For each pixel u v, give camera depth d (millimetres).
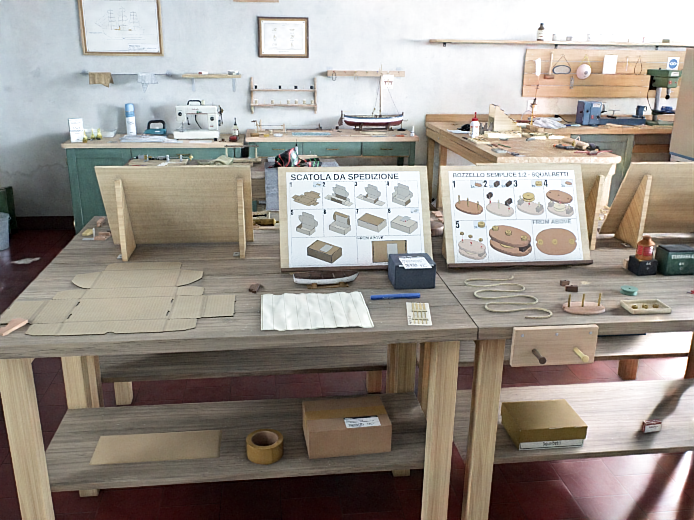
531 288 1936
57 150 5177
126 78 5072
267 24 5065
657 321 1722
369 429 1903
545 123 5224
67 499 2235
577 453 1948
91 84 5055
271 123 5311
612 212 2390
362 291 1892
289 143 4895
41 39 4915
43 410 2764
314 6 5073
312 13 5088
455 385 1755
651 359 3296
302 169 2062
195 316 1697
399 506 2225
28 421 1638
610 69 5453
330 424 1910
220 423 2070
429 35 5245
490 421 1804
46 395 2880
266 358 2497
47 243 4996
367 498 2262
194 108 4936
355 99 5332
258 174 3576
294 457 1907
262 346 1608
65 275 1983
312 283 1901
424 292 1892
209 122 4974
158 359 2477
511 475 2394
